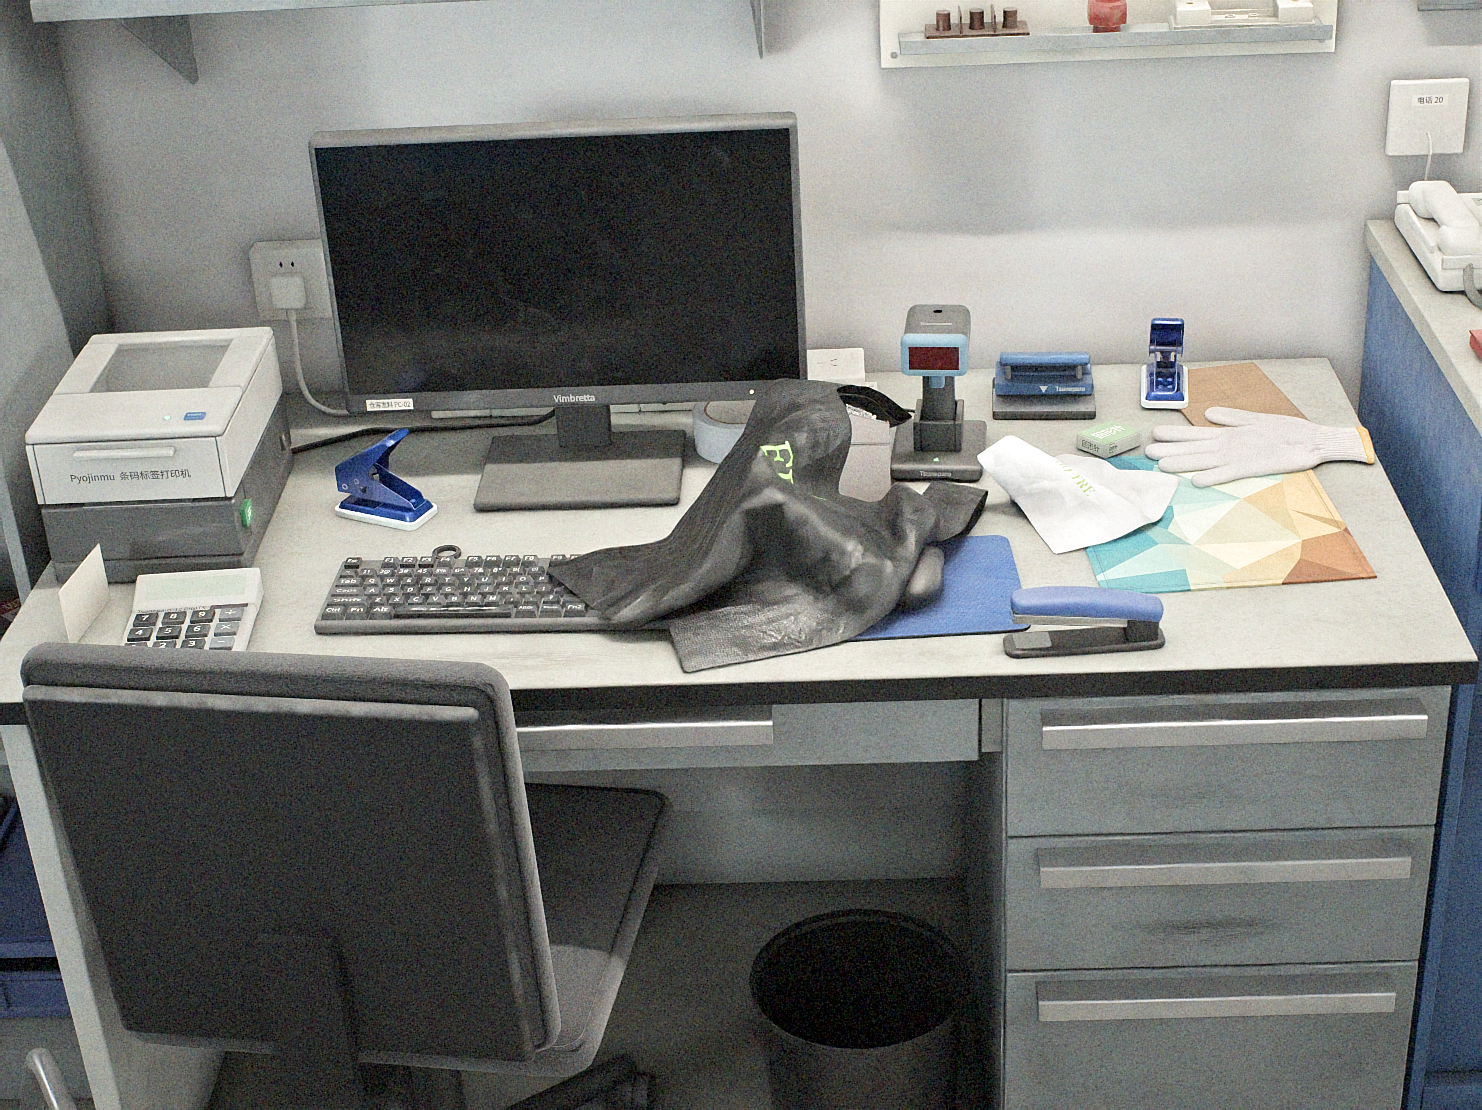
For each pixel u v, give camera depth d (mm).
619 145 2264
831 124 2526
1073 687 2055
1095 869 2144
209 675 1856
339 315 2361
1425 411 2350
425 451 2529
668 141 2261
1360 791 2134
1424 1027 2461
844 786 2953
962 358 2314
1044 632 2093
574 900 2257
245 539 2271
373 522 2376
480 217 2305
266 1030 2044
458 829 1866
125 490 2229
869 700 2068
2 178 2319
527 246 2318
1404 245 2477
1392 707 2070
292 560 2314
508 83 2513
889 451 2315
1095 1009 2225
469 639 2153
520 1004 1973
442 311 2355
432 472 2480
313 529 2373
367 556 2313
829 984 2561
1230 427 2444
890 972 2551
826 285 2619
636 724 2083
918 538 2147
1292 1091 2314
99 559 2231
